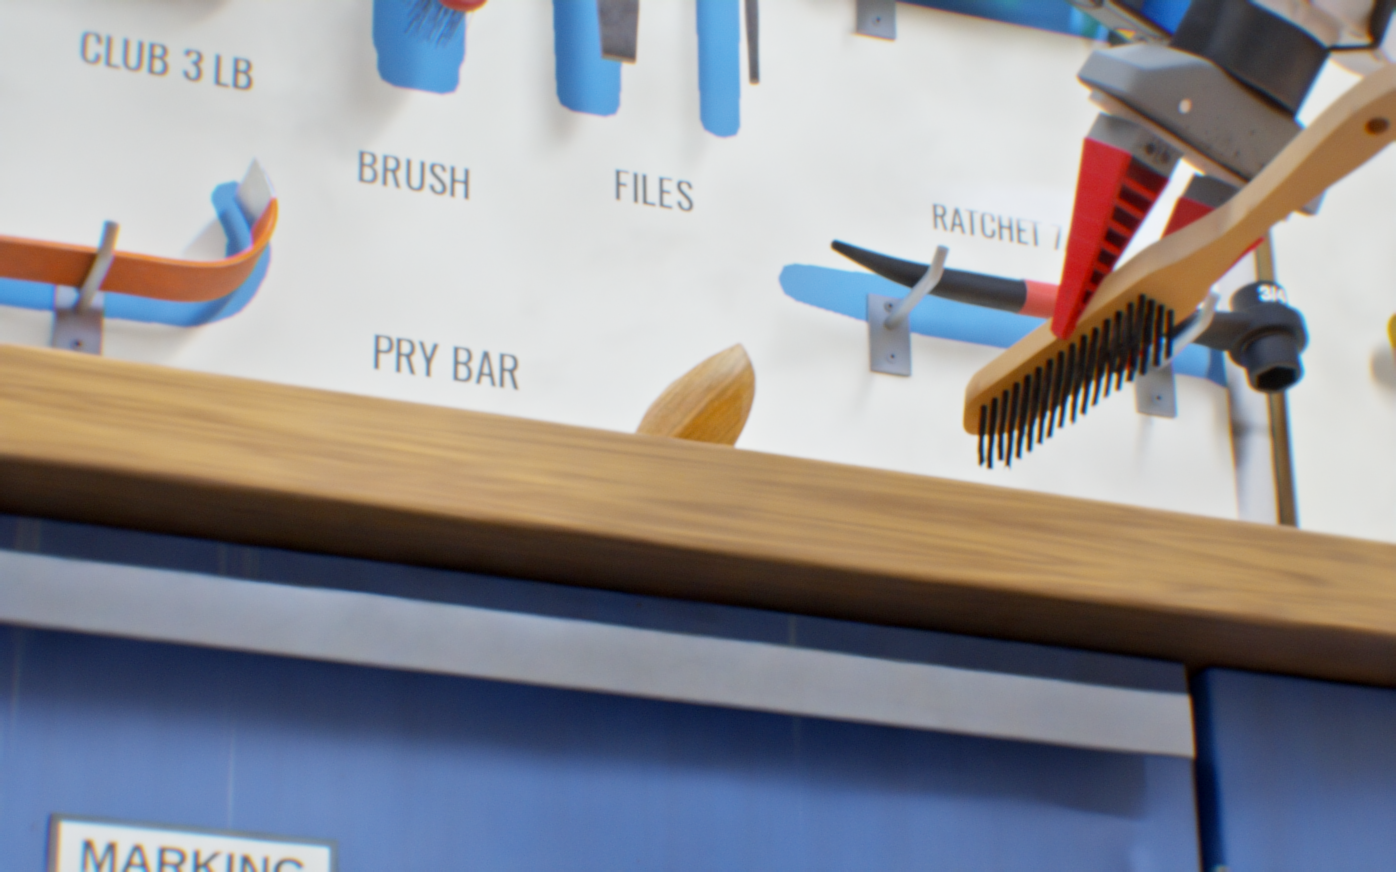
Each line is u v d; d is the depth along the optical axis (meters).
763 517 1.133
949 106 2.015
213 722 1.077
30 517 1.086
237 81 1.842
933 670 1.151
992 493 1.170
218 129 1.826
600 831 1.112
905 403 1.923
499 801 1.103
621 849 1.112
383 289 1.827
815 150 1.966
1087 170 1.414
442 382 1.819
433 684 1.110
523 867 1.097
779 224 1.938
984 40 2.043
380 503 1.084
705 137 1.941
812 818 1.143
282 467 1.075
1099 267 1.410
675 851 1.119
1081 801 1.184
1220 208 1.376
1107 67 1.394
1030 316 1.942
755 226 1.931
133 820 1.055
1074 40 2.069
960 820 1.163
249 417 1.077
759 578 1.145
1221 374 2.014
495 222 1.868
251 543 1.109
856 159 1.975
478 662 1.090
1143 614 1.182
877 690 1.140
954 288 1.913
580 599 1.141
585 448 1.118
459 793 1.099
